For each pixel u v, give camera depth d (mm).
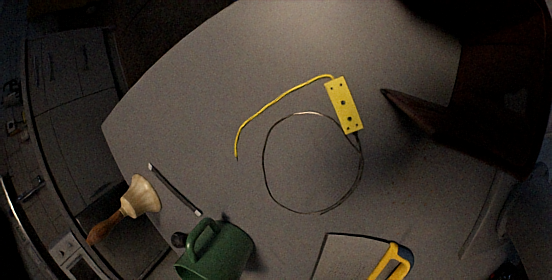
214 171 226
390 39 128
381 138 159
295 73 161
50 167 528
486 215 129
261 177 209
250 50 164
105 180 874
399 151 157
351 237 198
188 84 194
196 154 225
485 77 76
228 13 156
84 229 610
